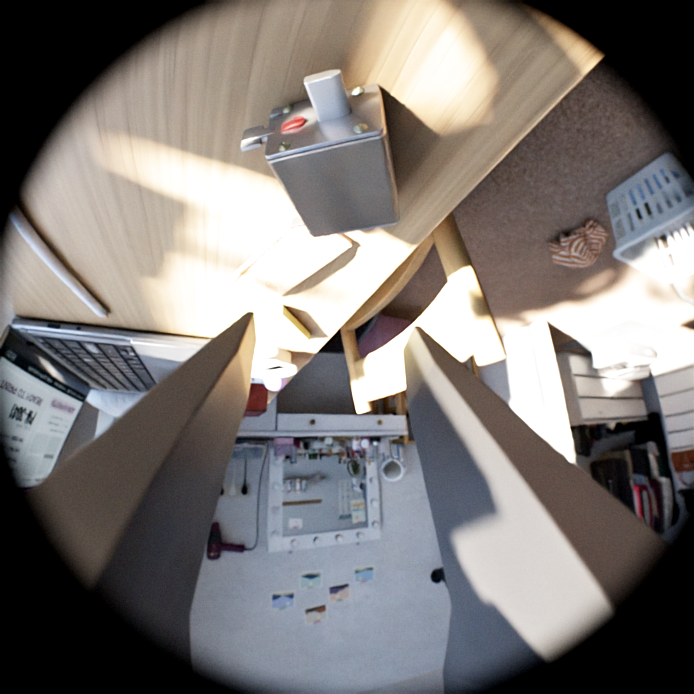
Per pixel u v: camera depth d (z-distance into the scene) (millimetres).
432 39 99
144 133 126
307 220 146
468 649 51
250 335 67
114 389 533
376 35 98
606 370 2986
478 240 1411
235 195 166
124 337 319
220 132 131
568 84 111
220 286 255
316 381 2394
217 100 117
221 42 96
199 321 317
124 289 250
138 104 113
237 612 1718
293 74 110
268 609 1788
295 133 114
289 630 1786
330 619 1897
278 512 1910
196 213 177
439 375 61
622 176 1037
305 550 1990
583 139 907
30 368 331
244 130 122
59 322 301
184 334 348
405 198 174
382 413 2523
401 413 2115
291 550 1956
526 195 1151
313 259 211
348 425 1924
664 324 2493
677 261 1216
